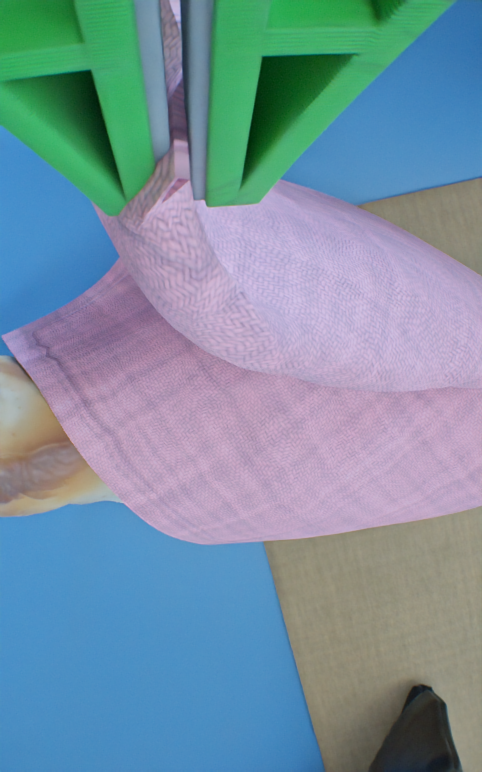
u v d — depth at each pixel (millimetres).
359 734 357
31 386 212
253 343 76
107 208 61
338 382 99
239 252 87
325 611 346
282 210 115
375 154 320
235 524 215
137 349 214
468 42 314
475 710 358
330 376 97
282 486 205
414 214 321
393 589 346
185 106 57
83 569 343
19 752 356
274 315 79
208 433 202
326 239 108
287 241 99
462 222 322
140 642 349
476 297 138
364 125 318
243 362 79
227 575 346
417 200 320
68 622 346
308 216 119
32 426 204
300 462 203
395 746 327
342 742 357
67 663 349
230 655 352
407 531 342
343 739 357
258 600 348
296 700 357
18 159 314
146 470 204
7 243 320
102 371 211
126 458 204
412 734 322
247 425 201
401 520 232
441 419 212
